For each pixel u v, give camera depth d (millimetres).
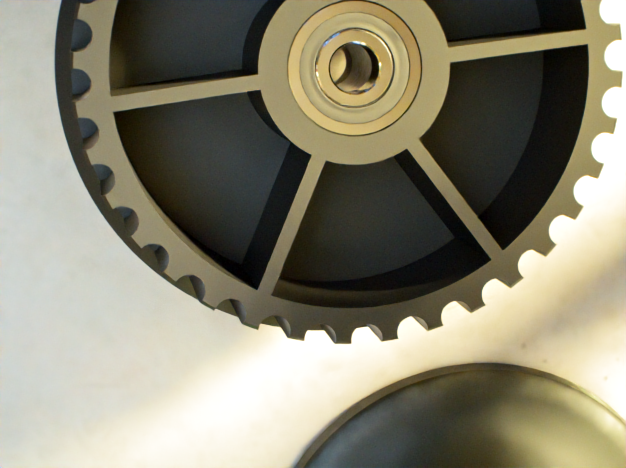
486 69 274
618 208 332
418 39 245
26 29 306
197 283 262
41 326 319
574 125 255
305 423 331
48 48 308
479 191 279
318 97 245
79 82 263
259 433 330
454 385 328
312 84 245
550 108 270
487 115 276
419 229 278
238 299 250
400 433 327
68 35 261
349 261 278
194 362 325
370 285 271
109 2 237
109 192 243
